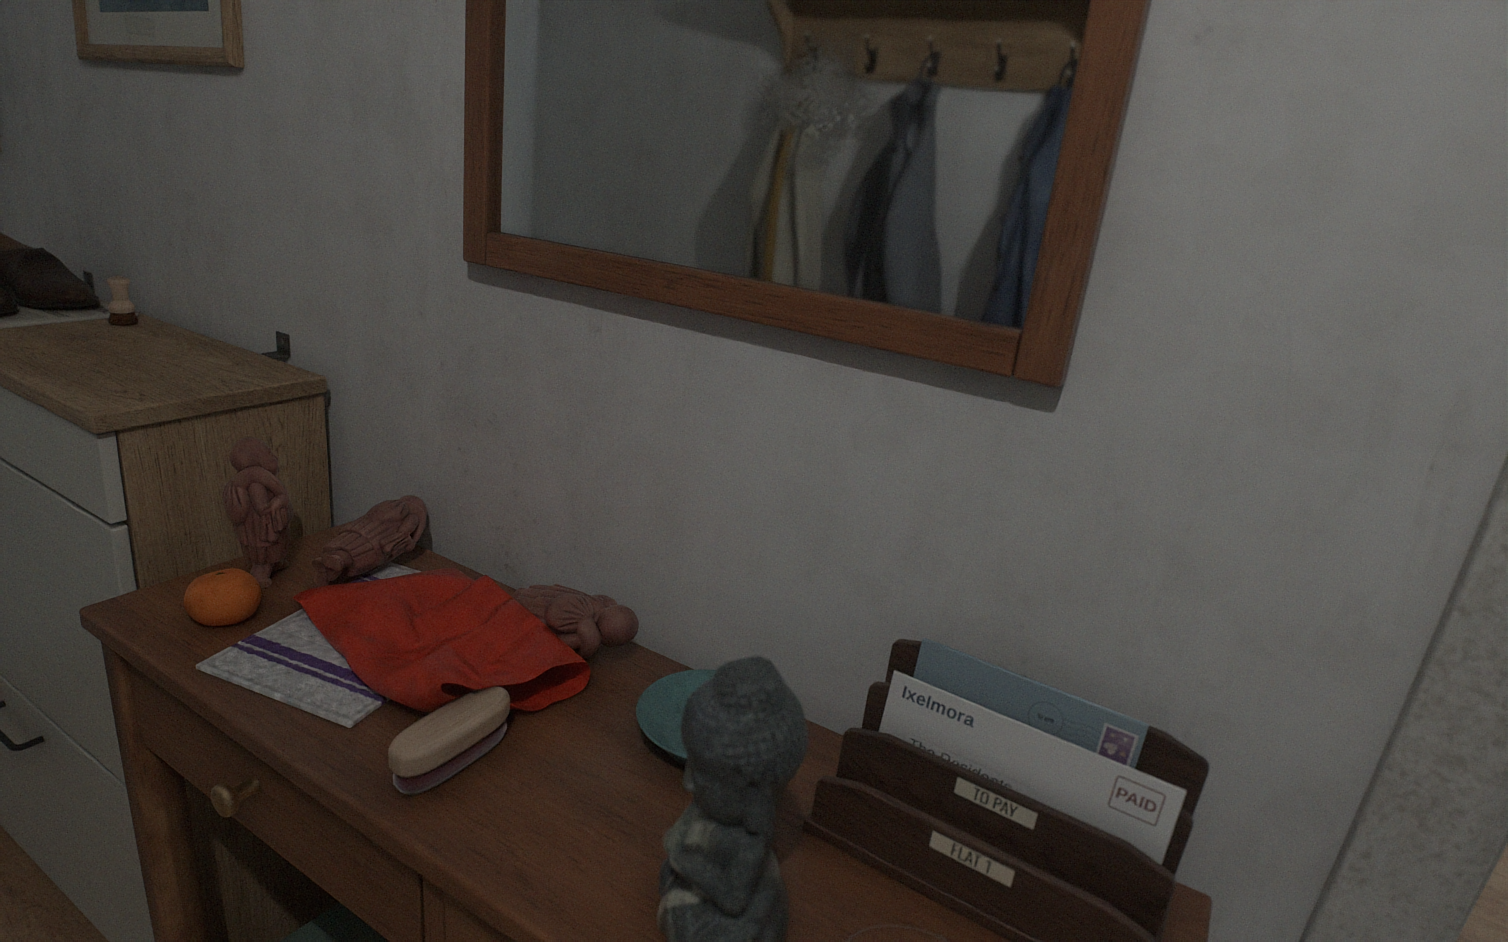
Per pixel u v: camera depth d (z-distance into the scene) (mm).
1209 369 591
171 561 982
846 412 744
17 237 1526
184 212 1214
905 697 682
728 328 786
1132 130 581
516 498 986
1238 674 626
